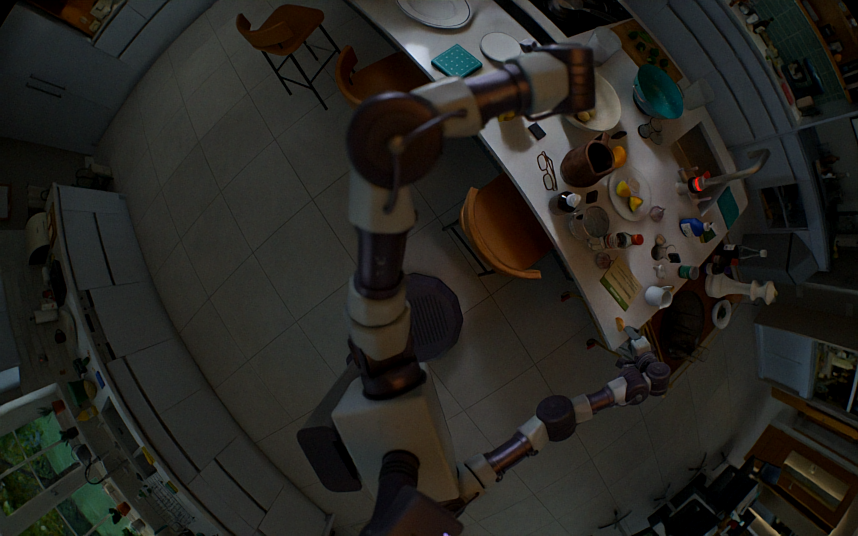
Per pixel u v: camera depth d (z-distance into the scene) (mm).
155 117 1656
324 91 1657
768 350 1655
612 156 647
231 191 1740
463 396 1869
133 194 1740
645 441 1917
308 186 1734
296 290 1809
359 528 2044
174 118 1663
